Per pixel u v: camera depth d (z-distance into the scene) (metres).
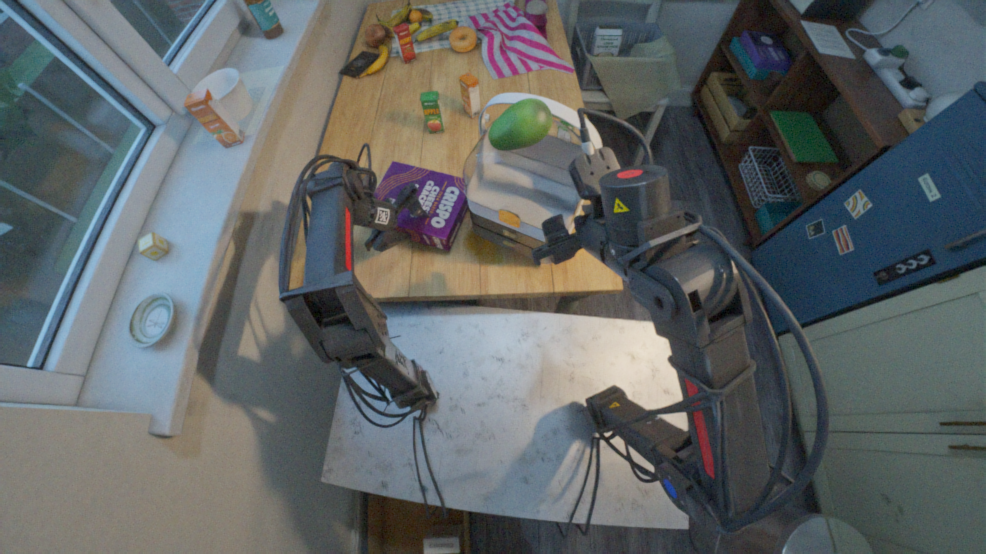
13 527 0.262
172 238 0.559
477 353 0.777
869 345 0.895
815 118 1.282
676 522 0.612
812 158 1.173
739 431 0.262
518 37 1.051
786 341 1.239
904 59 0.874
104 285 0.500
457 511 1.188
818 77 1.134
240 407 0.626
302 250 0.808
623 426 0.461
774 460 1.176
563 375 0.747
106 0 0.460
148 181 0.585
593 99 1.357
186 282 0.520
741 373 0.257
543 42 1.017
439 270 0.767
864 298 0.907
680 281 0.243
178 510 0.456
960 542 0.625
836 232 0.999
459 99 0.983
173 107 0.623
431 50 1.096
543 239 0.642
